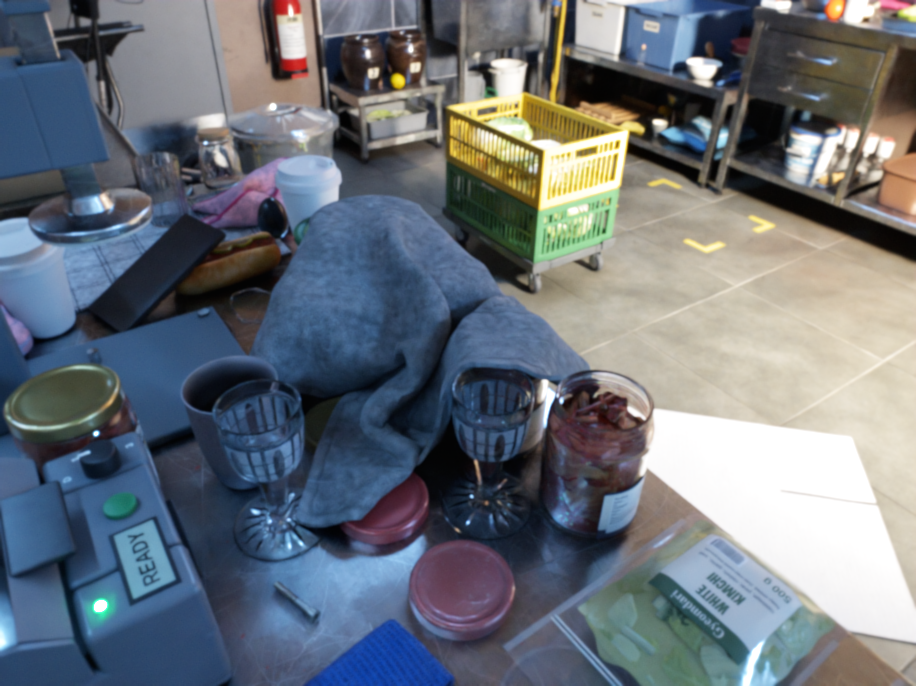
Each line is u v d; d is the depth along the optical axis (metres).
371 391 0.711
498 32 3.688
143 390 0.697
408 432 0.644
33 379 0.525
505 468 0.630
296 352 0.648
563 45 3.956
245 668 0.468
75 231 0.565
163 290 0.810
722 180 3.348
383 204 0.762
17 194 1.185
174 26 3.201
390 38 3.621
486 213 2.637
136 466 0.476
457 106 2.641
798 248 2.931
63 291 0.770
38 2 0.498
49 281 0.742
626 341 2.327
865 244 2.974
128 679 0.397
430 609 0.495
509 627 0.497
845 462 1.846
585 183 2.540
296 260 0.687
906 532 1.660
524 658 0.477
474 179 2.624
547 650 0.482
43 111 0.520
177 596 0.390
